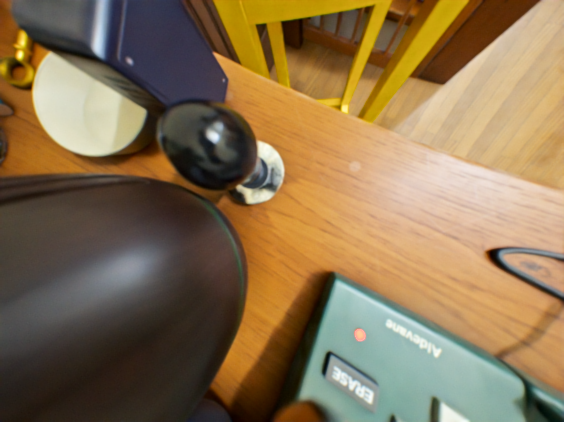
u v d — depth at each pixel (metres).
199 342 0.071
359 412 0.104
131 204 0.073
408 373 0.109
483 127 0.807
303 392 0.107
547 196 0.128
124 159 0.177
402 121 0.852
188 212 0.088
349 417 0.104
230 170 0.076
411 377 0.108
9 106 0.194
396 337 0.113
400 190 0.140
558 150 0.774
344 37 0.801
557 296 0.123
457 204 0.134
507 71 0.806
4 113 0.190
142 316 0.057
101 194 0.071
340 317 0.117
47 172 0.187
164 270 0.065
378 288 0.140
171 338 0.062
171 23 0.101
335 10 0.216
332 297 0.120
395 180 0.140
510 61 0.806
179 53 0.108
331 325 0.115
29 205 0.059
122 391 0.053
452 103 0.827
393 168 0.141
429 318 0.135
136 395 0.055
